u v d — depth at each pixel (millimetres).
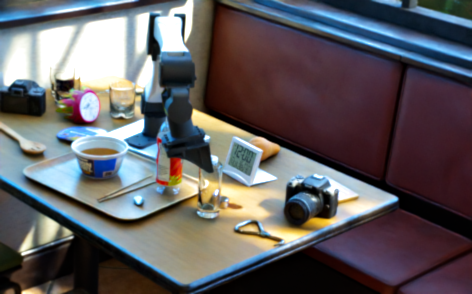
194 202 2553
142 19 3513
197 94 3816
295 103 3487
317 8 3471
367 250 2977
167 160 2527
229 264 2272
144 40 3549
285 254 2376
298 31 3448
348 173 3473
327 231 2468
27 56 3231
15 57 3201
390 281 2839
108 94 3237
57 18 3228
